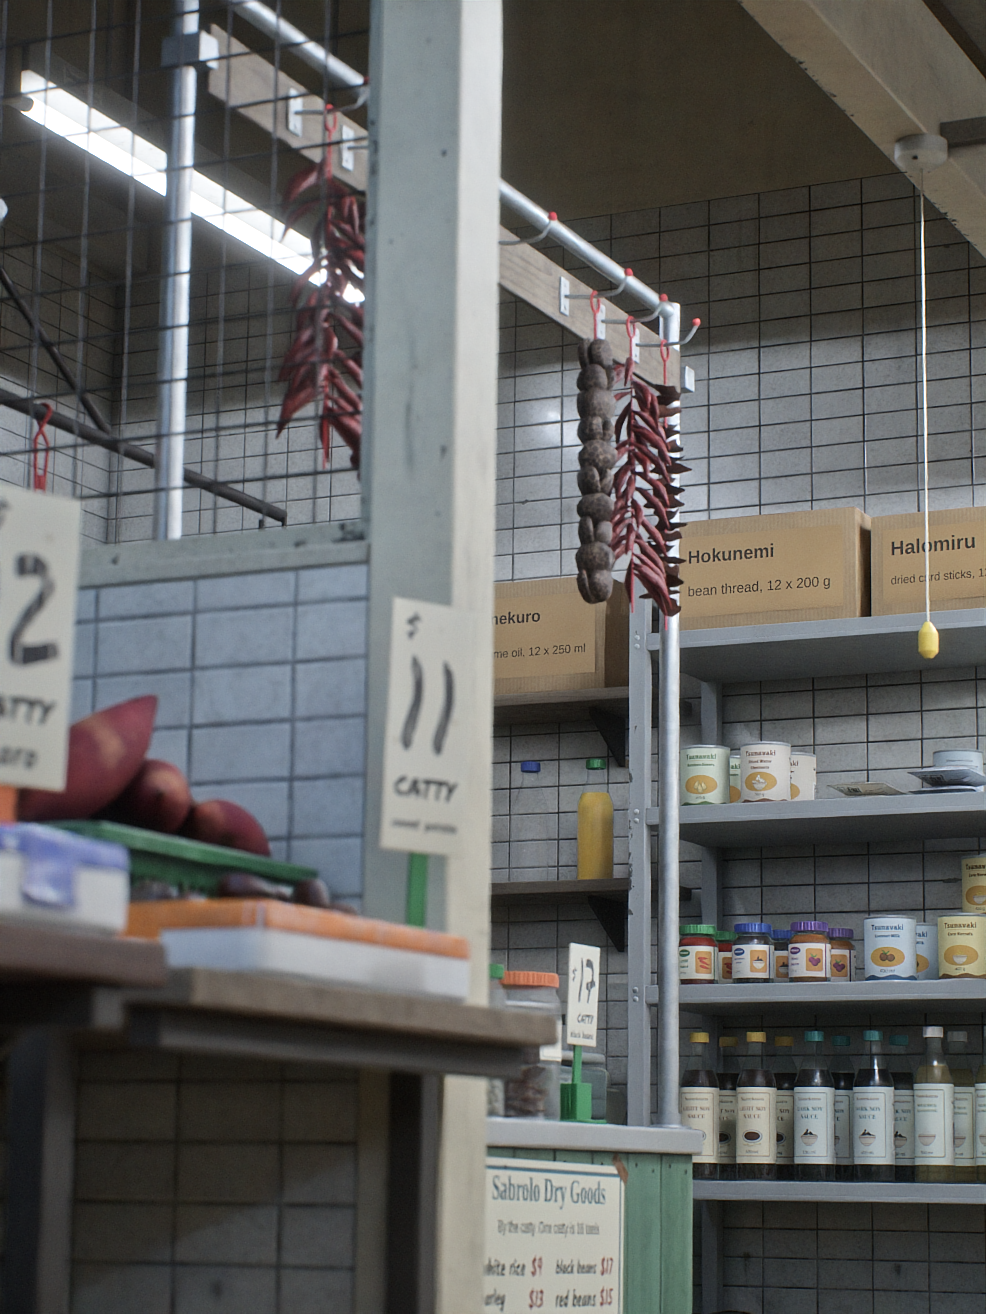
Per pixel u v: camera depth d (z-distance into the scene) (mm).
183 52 2724
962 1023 4935
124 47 6072
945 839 5003
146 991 1793
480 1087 2358
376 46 2531
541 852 5338
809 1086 4707
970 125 3768
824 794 5115
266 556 2456
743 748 4867
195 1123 2395
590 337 3539
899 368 5188
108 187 5979
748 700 5208
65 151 5841
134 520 5864
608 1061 5210
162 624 2493
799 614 4841
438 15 2474
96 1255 2416
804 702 5161
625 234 5479
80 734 2130
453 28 2465
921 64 3730
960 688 5037
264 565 2455
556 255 5537
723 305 5363
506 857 5368
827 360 5253
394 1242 2264
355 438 2805
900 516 4793
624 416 3543
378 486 2421
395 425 2424
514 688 5190
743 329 5337
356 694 2397
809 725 5149
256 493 5746
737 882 5159
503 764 5403
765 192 5365
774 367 5297
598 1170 3385
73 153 5868
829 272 5280
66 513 1960
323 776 2398
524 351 5533
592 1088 3621
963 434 5114
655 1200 3538
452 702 2308
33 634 1933
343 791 2387
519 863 5354
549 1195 3258
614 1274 3407
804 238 5314
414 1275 2252
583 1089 3456
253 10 2856
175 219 2604
